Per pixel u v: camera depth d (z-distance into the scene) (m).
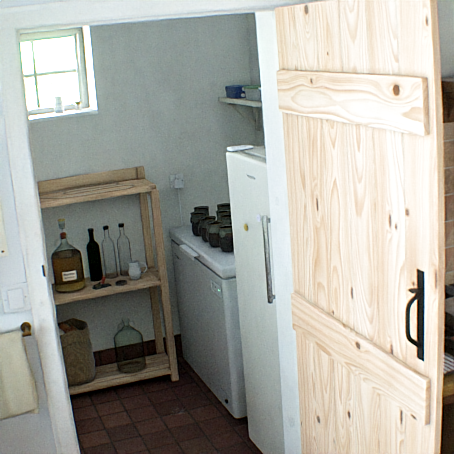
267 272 2.814
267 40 2.445
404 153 1.752
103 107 4.168
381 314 1.972
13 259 2.161
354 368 2.122
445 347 2.331
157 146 4.328
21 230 2.148
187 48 4.278
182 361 4.567
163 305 4.188
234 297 3.585
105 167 4.240
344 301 2.165
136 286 4.105
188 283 4.133
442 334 1.738
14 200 2.130
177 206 4.444
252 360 3.301
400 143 1.761
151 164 4.336
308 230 2.323
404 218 1.798
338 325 2.181
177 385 4.245
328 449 2.425
